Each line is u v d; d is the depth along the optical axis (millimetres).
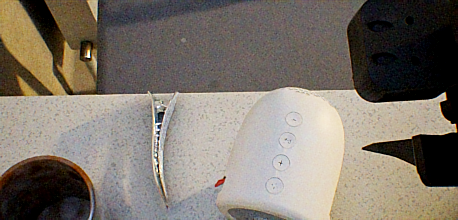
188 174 663
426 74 364
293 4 1022
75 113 689
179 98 690
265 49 999
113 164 670
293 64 989
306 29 1007
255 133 541
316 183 527
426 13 372
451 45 369
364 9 368
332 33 1003
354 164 660
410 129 669
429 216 640
